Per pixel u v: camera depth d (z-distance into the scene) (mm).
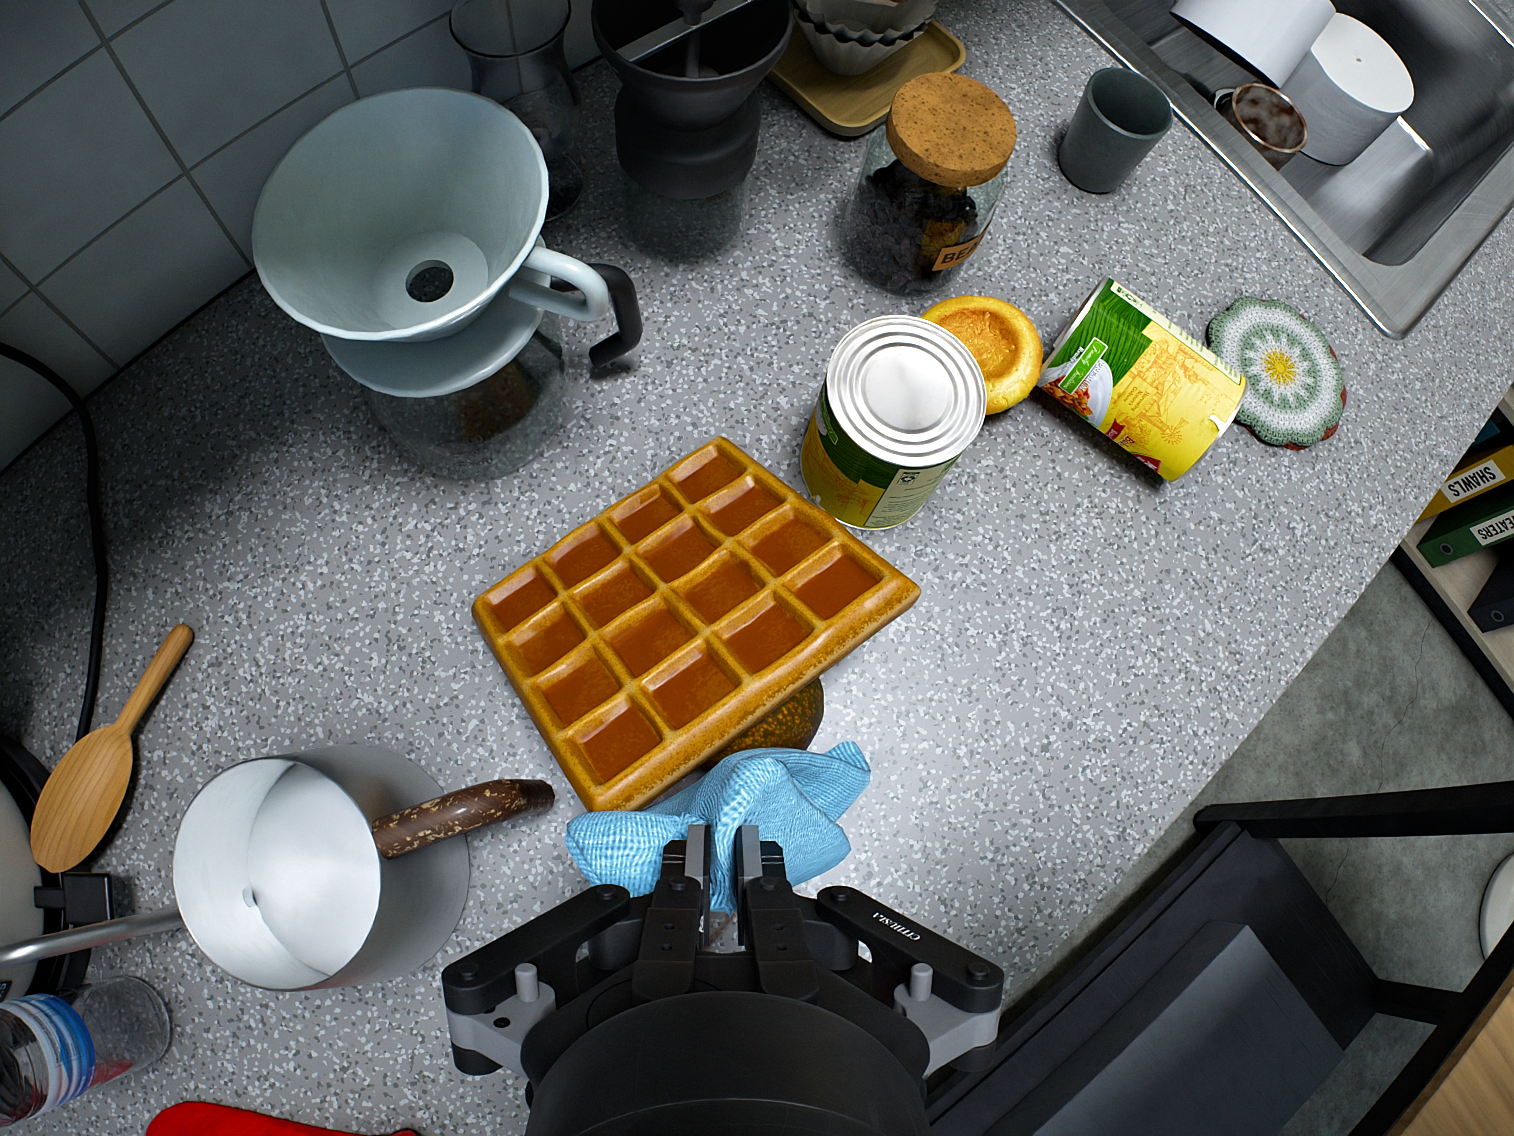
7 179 309
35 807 376
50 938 288
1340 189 905
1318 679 1560
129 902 388
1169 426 510
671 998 152
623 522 480
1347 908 1457
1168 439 514
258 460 464
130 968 379
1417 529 1570
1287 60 791
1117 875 495
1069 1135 1045
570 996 210
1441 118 925
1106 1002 1198
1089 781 506
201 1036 379
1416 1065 605
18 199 321
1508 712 1625
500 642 429
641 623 424
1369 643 1601
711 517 466
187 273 450
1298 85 856
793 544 439
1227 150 651
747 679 378
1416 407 626
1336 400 598
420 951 391
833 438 442
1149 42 901
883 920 228
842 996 196
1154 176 633
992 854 486
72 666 412
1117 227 613
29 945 279
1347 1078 1374
